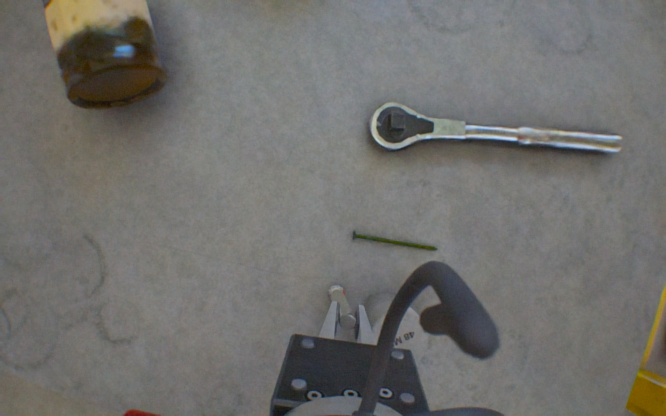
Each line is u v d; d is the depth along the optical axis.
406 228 0.351
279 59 0.339
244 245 0.337
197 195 0.333
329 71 0.343
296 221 0.341
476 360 0.359
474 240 0.357
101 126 0.324
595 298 0.371
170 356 0.332
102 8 0.251
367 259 0.348
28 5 0.315
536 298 0.364
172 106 0.330
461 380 0.357
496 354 0.361
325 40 0.343
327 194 0.344
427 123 0.333
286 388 0.147
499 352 0.361
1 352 0.316
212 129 0.334
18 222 0.317
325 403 0.133
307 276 0.343
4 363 0.316
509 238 0.361
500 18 0.359
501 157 0.360
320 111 0.343
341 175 0.345
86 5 0.246
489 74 0.358
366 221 0.348
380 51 0.348
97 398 0.325
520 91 0.361
